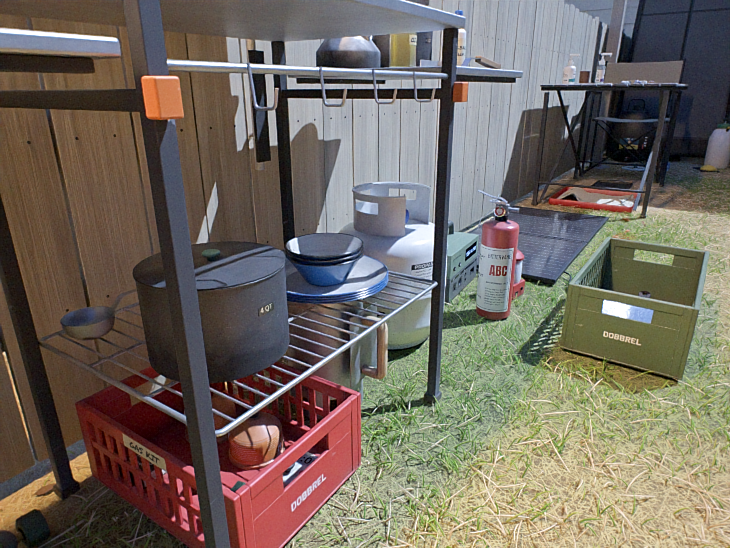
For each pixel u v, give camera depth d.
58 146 0.853
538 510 0.845
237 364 0.684
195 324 0.522
